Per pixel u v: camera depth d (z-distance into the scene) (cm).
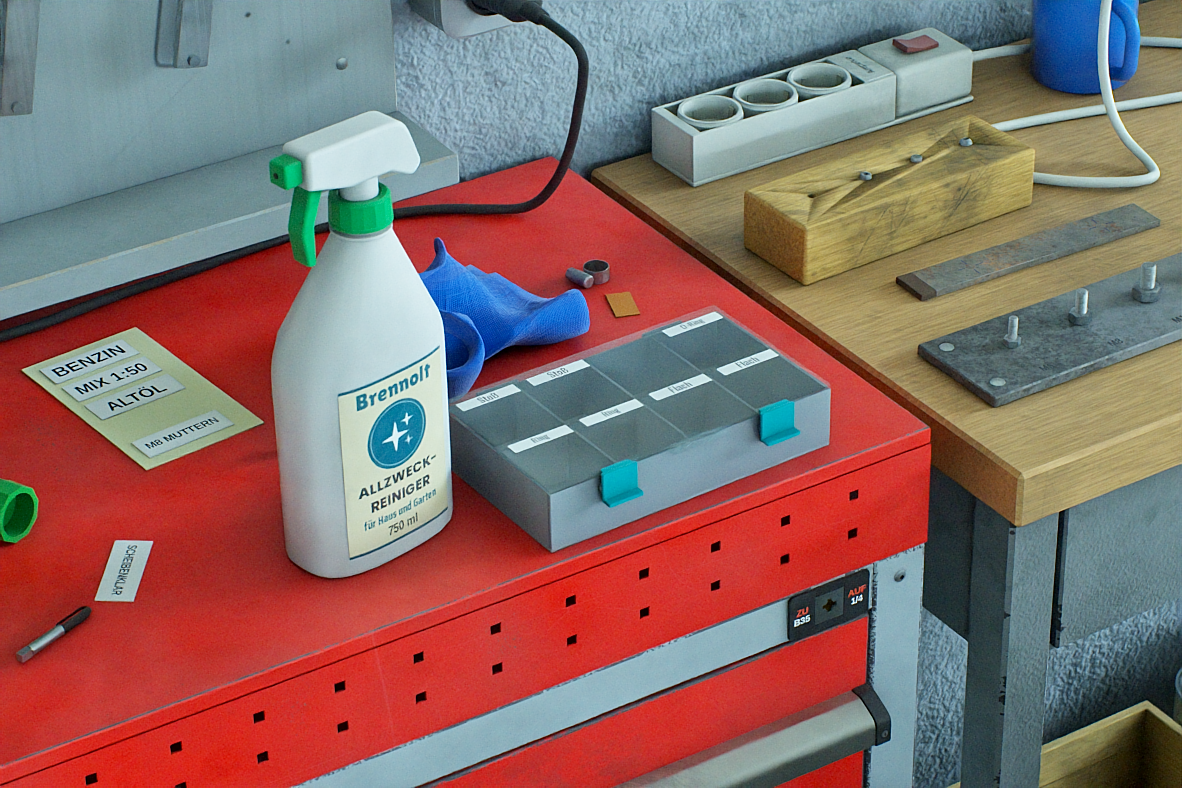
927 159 214.6
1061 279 209.0
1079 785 269.7
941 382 197.9
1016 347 199.7
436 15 207.5
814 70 228.6
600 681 184.0
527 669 180.4
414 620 174.0
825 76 228.7
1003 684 203.0
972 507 200.5
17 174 196.8
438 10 207.0
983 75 236.1
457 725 179.4
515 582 176.8
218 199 199.9
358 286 169.8
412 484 177.1
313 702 172.6
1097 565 202.7
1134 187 220.1
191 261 197.1
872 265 211.1
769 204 209.5
